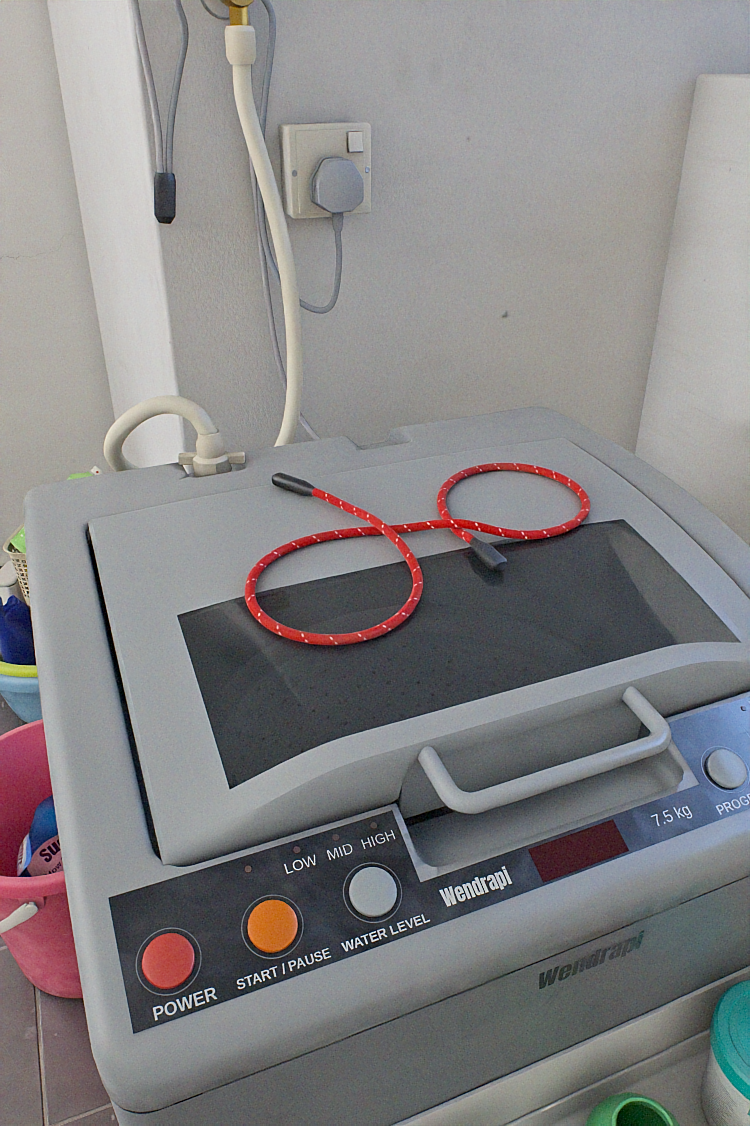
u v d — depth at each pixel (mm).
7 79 1634
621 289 1069
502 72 881
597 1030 529
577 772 451
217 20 762
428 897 435
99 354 1959
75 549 616
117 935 404
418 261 949
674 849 471
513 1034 487
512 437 797
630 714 517
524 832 480
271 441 990
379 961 413
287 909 419
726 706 536
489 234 965
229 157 823
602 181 986
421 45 838
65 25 1323
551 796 503
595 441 785
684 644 536
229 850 442
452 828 483
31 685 1582
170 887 421
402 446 782
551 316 1050
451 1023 449
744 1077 498
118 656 520
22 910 1035
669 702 526
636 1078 580
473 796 434
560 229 996
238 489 702
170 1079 377
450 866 447
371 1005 409
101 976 392
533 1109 546
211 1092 396
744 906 517
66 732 476
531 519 643
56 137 1714
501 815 491
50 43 1632
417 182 905
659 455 1165
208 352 910
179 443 968
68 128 1674
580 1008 504
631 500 680
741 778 500
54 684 502
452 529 621
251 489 685
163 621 541
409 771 466
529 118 916
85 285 1874
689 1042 585
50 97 1676
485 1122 527
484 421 840
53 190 1759
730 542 650
